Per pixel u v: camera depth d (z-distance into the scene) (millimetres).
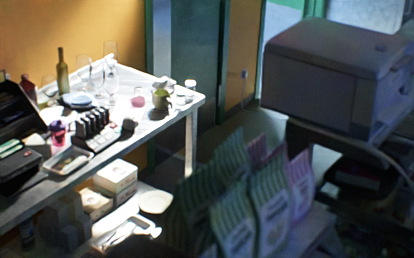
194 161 3447
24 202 2490
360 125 1533
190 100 3214
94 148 2780
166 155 4360
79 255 3238
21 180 2589
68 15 3186
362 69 1474
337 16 5690
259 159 1403
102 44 3459
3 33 2895
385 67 1485
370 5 5471
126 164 3634
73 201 3224
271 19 5951
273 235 1237
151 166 4210
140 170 4138
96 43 3418
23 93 2872
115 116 3056
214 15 4294
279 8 5851
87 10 3284
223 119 4805
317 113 1591
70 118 3006
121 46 3594
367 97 1493
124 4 3501
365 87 1485
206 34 4288
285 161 1391
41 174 2628
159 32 3857
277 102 1649
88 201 3476
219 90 4626
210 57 4422
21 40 2993
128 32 3604
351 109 1530
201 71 4385
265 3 4763
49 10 3074
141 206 3472
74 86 3302
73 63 3324
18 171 2511
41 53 3121
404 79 1630
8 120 2824
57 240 3265
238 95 4903
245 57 4802
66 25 3197
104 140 2827
